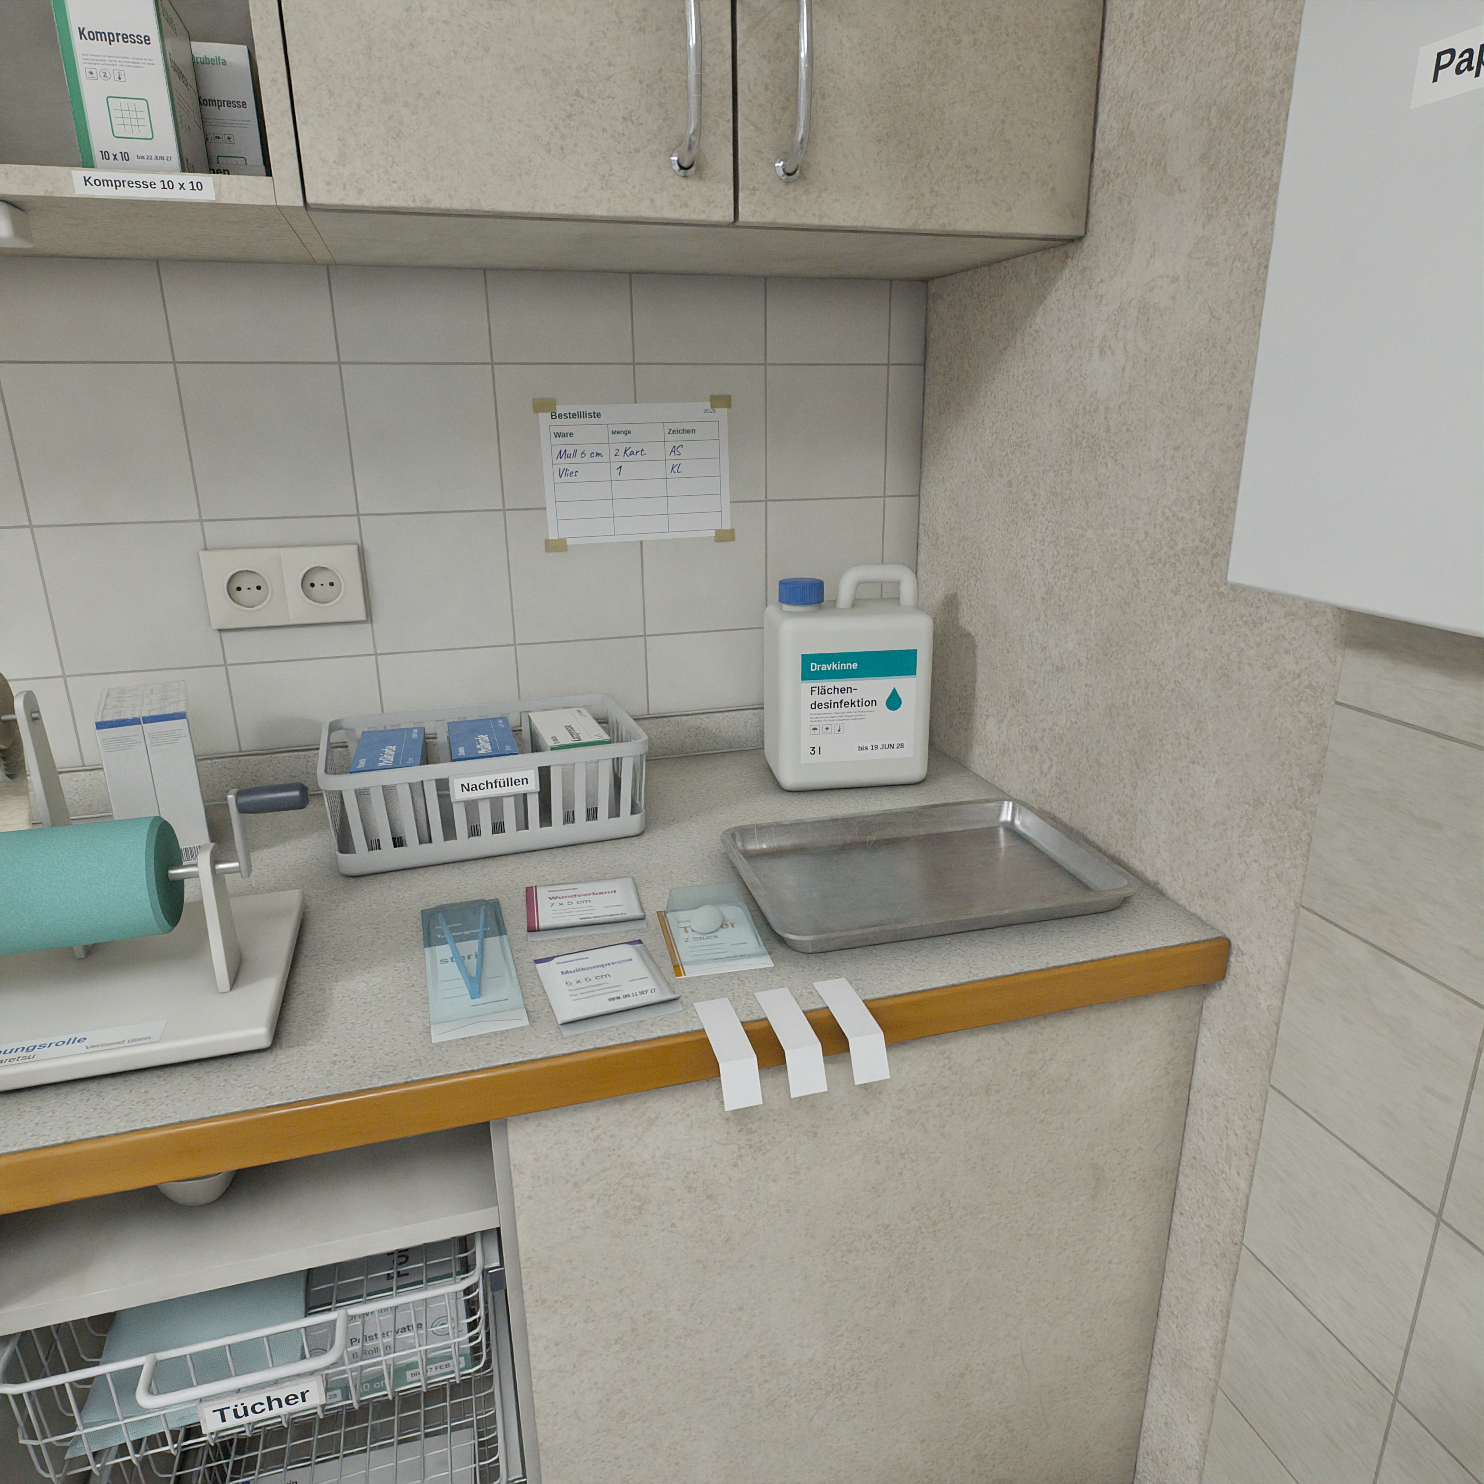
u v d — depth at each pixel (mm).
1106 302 888
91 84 691
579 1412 790
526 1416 802
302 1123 631
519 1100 670
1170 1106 880
